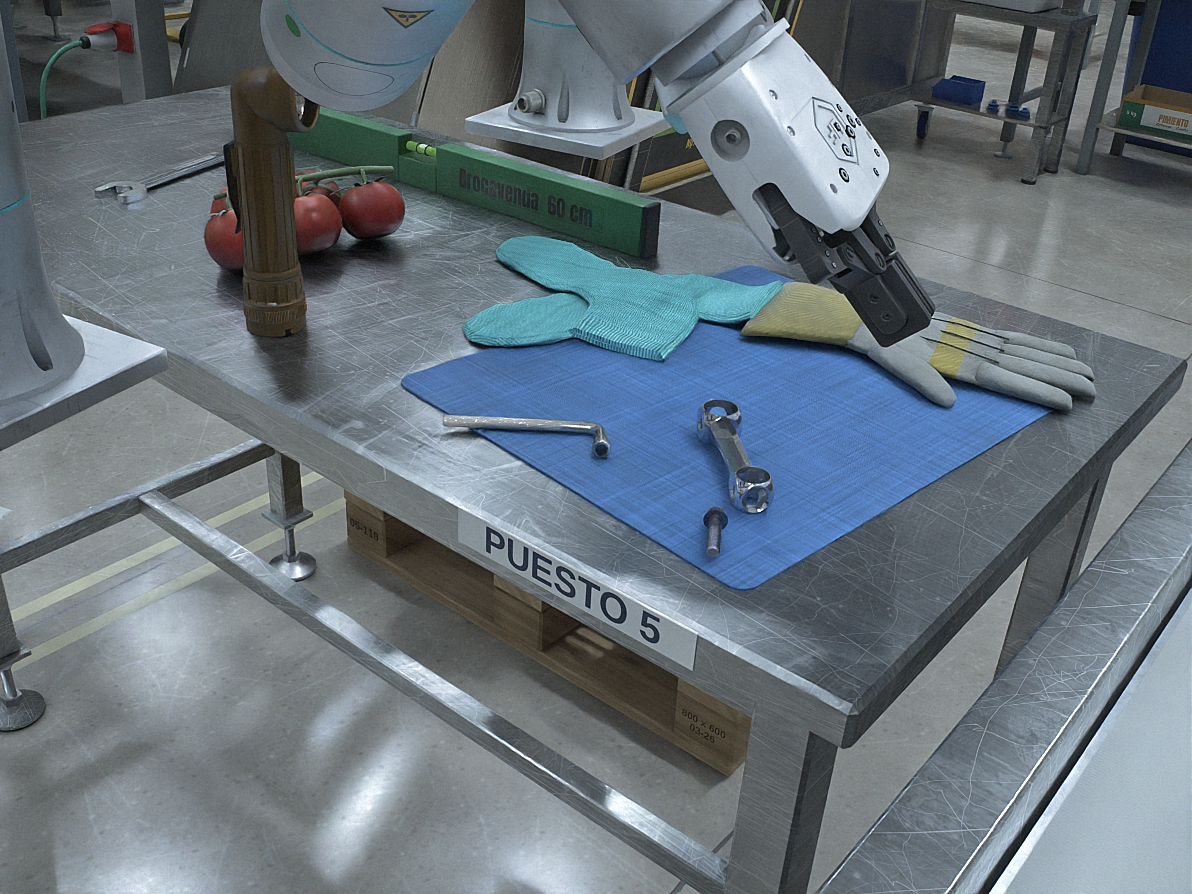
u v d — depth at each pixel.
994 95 5.509
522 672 1.798
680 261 1.109
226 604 1.899
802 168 0.570
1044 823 0.393
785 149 0.569
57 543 1.600
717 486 0.756
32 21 5.858
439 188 1.243
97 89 4.719
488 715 1.327
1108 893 0.364
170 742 1.627
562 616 1.818
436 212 1.195
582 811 1.241
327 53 0.611
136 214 1.148
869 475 0.778
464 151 1.214
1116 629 0.434
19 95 3.741
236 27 2.875
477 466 0.765
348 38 0.584
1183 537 0.491
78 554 1.992
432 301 0.996
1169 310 3.250
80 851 1.454
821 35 3.771
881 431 0.832
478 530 0.723
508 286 1.033
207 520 2.102
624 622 0.665
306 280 1.022
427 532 0.821
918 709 1.772
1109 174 4.434
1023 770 0.368
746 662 0.616
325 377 0.864
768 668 0.609
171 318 0.940
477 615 1.878
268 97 0.821
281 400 0.829
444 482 0.746
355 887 1.434
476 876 1.460
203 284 1.004
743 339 0.956
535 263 1.061
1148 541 0.487
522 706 1.732
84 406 0.800
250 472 2.252
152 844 1.471
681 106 0.594
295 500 1.913
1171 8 4.544
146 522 2.087
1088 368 0.921
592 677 1.763
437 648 1.835
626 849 1.510
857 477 0.775
